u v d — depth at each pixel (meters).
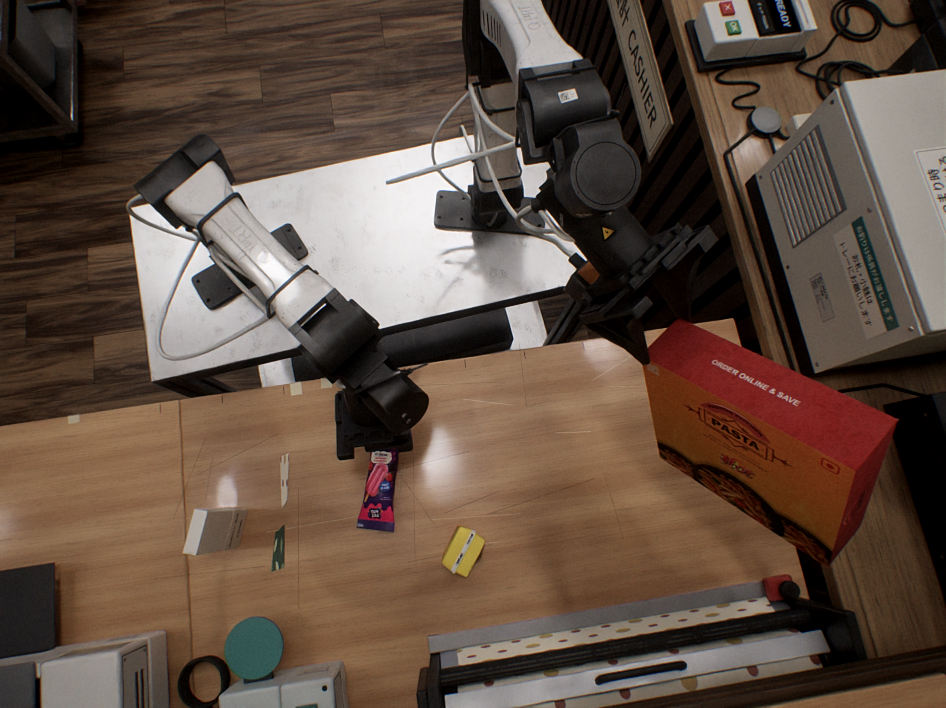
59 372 1.851
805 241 0.888
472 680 0.814
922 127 0.753
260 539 0.928
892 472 0.911
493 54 0.720
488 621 0.903
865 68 1.075
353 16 2.167
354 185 1.104
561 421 0.975
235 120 2.062
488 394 0.985
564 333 1.419
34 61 1.796
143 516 0.935
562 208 0.544
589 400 0.984
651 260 0.526
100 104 2.073
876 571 0.877
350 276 1.062
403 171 1.111
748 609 0.887
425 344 1.622
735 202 1.015
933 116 0.757
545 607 0.909
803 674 0.578
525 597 0.912
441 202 1.086
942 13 1.059
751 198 1.008
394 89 2.096
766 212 0.974
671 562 0.926
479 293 1.057
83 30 2.144
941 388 0.942
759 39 1.023
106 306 1.902
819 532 0.591
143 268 1.062
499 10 0.625
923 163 0.741
